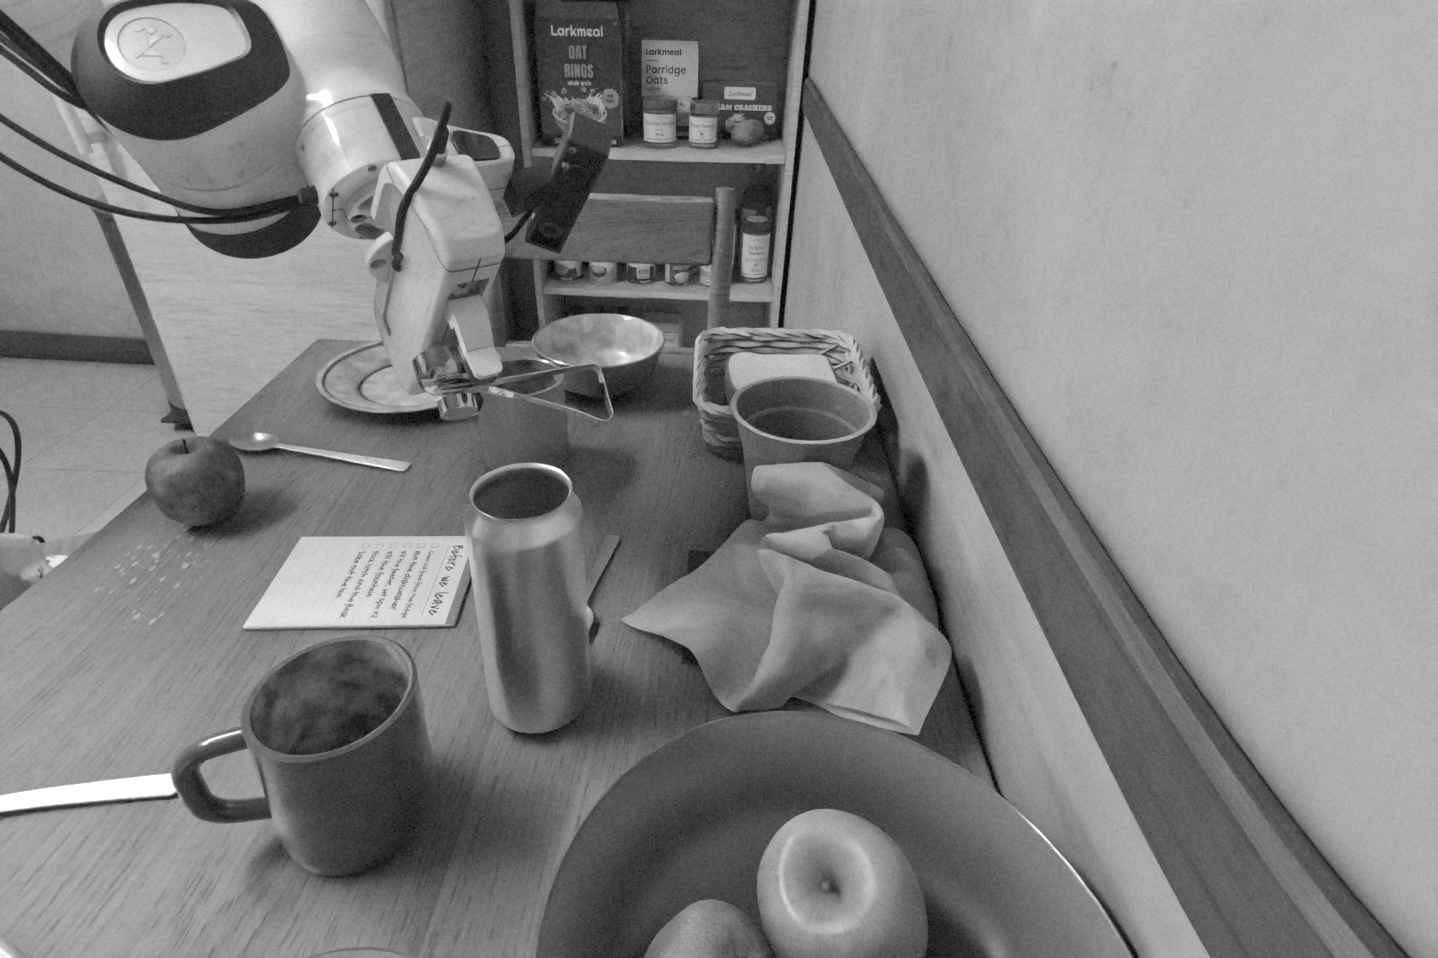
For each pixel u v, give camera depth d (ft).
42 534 6.169
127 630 1.933
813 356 2.848
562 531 1.433
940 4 2.350
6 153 7.619
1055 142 1.486
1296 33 0.923
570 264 6.894
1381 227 0.790
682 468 2.551
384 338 1.966
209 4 1.638
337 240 5.507
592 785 1.578
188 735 1.681
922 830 1.365
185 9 1.626
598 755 1.635
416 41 5.273
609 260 3.636
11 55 1.703
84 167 1.770
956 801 1.335
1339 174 0.841
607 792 1.284
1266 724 0.895
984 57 1.921
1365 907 0.804
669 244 3.579
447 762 1.621
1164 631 1.072
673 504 2.380
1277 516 0.882
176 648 1.883
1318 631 0.829
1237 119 0.991
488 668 1.607
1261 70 0.964
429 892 1.407
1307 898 0.795
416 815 1.456
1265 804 0.859
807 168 5.652
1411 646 0.743
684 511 2.350
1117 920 1.187
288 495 2.400
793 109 6.014
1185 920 1.039
